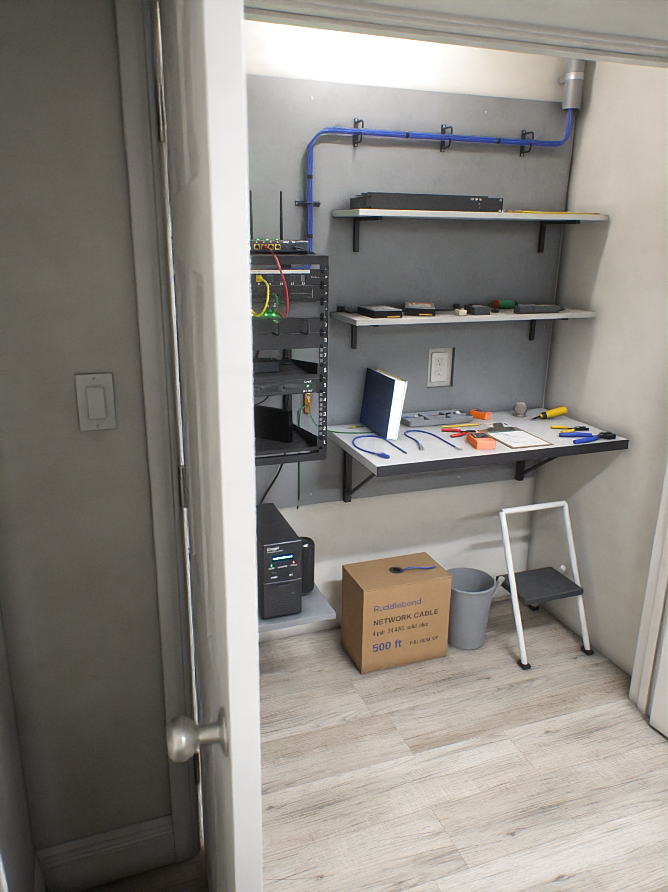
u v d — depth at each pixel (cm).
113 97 124.7
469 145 240.1
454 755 213.2
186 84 82.2
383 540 277.0
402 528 278.5
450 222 245.8
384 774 205.3
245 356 69.1
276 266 228.7
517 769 208.2
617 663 258.7
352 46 219.3
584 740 220.6
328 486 259.1
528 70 241.8
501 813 192.4
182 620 158.0
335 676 250.0
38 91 120.6
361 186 231.0
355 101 222.5
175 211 119.0
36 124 121.8
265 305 179.8
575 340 263.7
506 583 266.4
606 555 258.7
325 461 255.6
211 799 131.7
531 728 225.5
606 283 246.0
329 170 225.8
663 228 220.8
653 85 219.9
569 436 241.5
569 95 240.4
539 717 230.7
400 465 210.7
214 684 103.4
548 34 149.5
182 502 149.7
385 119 227.5
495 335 265.6
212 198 64.0
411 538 281.4
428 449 225.7
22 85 119.6
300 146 220.5
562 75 246.7
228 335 68.1
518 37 149.0
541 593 259.4
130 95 124.0
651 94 220.9
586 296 256.0
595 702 238.6
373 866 175.9
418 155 234.8
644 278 229.7
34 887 154.2
